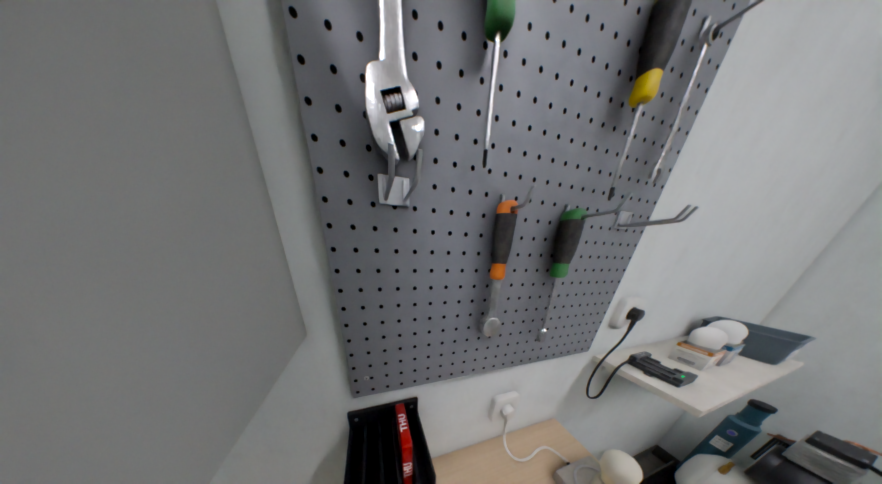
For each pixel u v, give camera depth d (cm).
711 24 23.7
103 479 6.6
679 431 126.1
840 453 66.0
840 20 34.2
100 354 6.8
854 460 64.1
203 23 12.9
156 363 8.4
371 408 35.5
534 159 24.9
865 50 39.5
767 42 31.3
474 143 21.9
